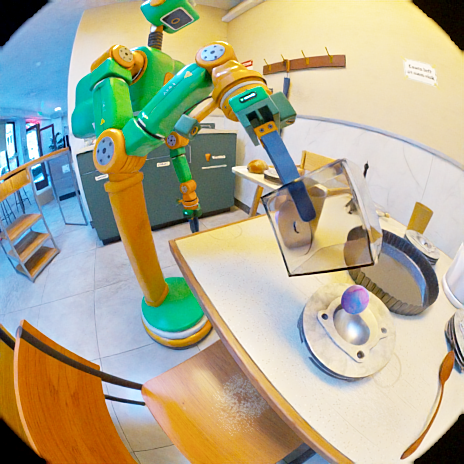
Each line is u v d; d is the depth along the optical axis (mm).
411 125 496
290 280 277
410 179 619
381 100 580
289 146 1310
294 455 302
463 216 355
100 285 1103
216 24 1134
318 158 915
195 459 161
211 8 940
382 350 129
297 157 1282
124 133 206
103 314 909
